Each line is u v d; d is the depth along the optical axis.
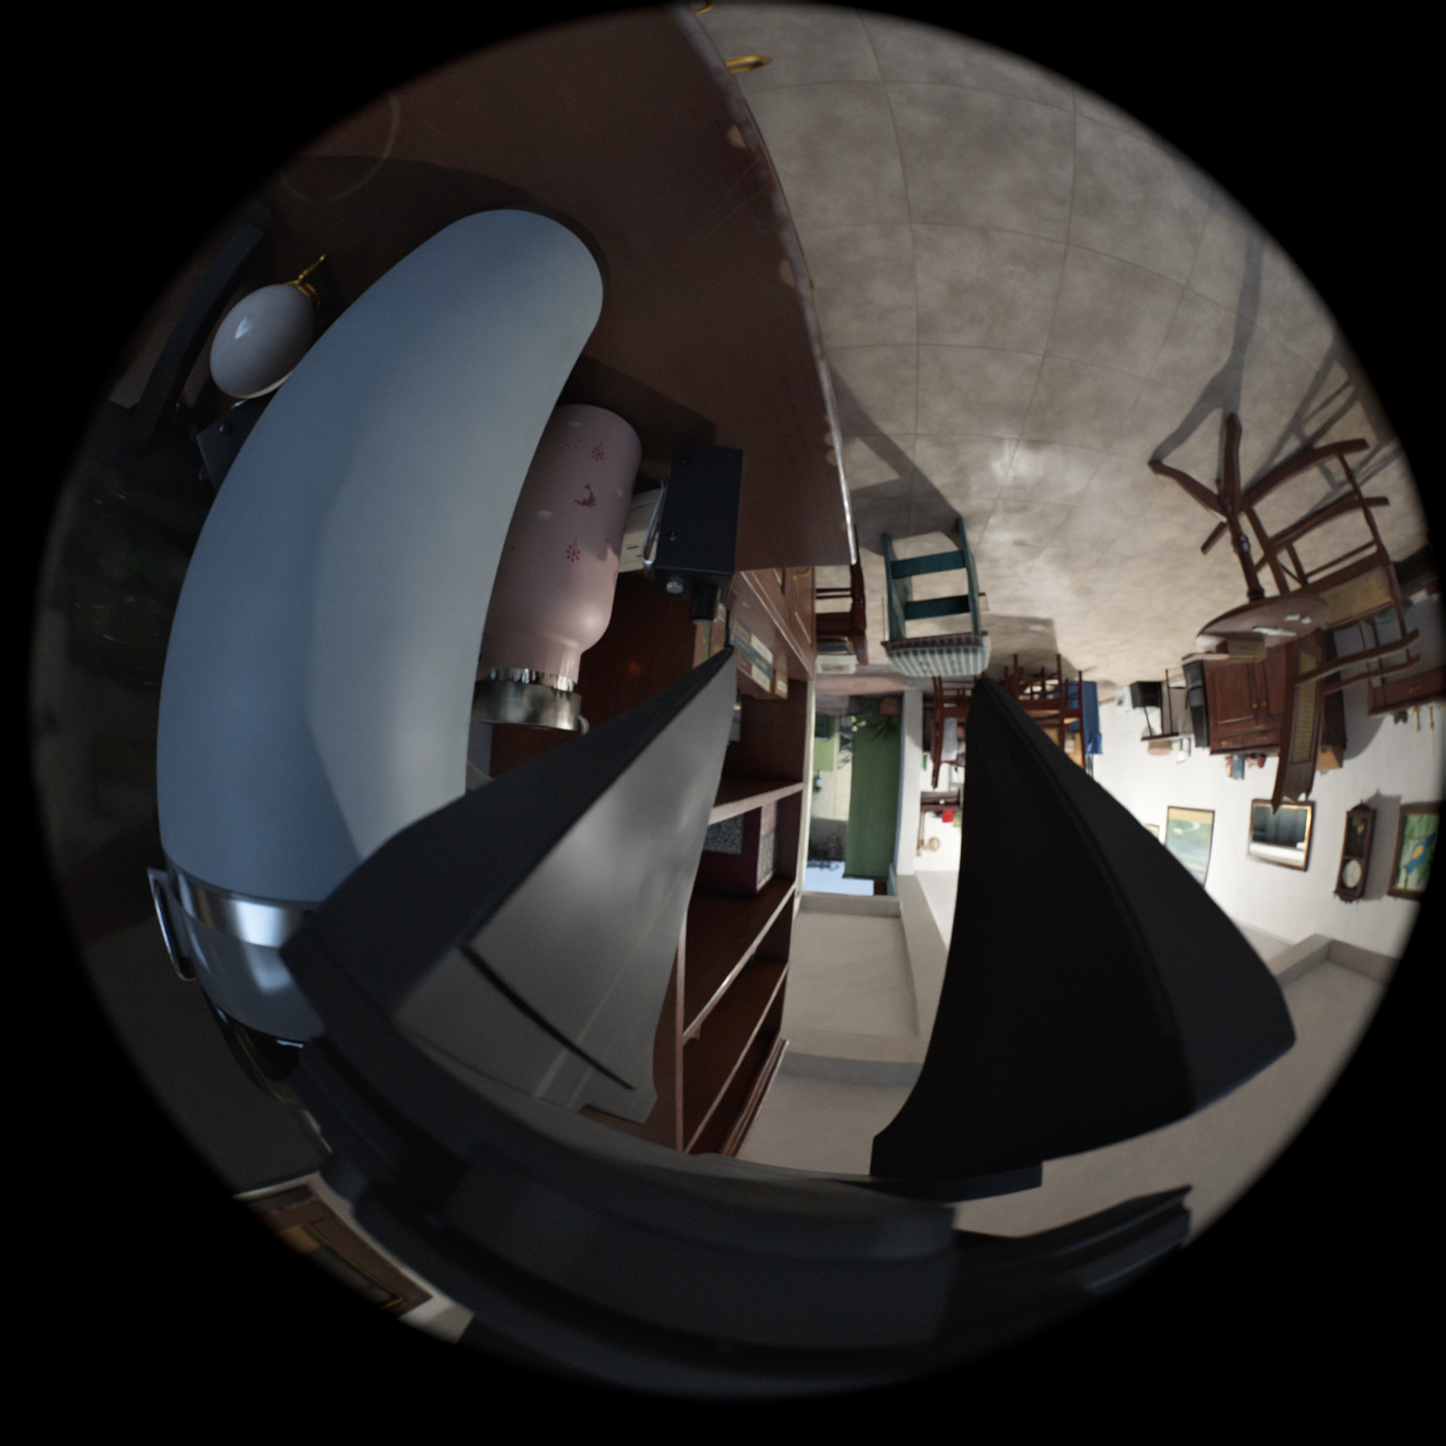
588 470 0.158
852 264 0.419
